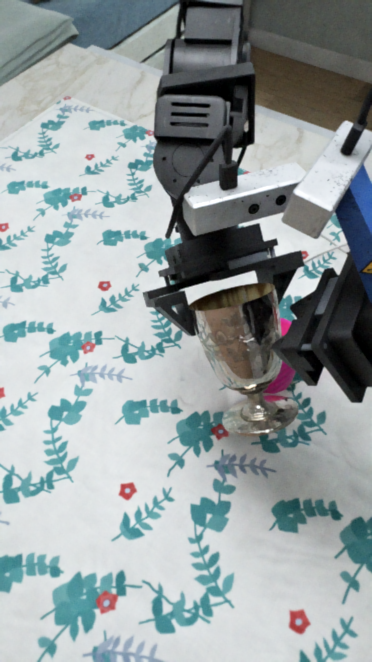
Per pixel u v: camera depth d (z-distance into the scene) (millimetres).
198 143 369
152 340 712
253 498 582
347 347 330
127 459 612
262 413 462
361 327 337
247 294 484
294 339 346
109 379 677
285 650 498
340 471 598
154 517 572
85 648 503
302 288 757
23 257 811
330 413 641
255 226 439
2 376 684
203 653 498
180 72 407
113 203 882
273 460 607
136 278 780
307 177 271
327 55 2561
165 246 819
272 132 992
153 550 552
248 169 928
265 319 418
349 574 535
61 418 646
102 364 691
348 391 351
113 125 1017
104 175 927
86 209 874
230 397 657
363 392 361
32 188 910
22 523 572
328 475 595
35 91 1096
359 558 543
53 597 529
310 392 659
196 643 502
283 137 982
